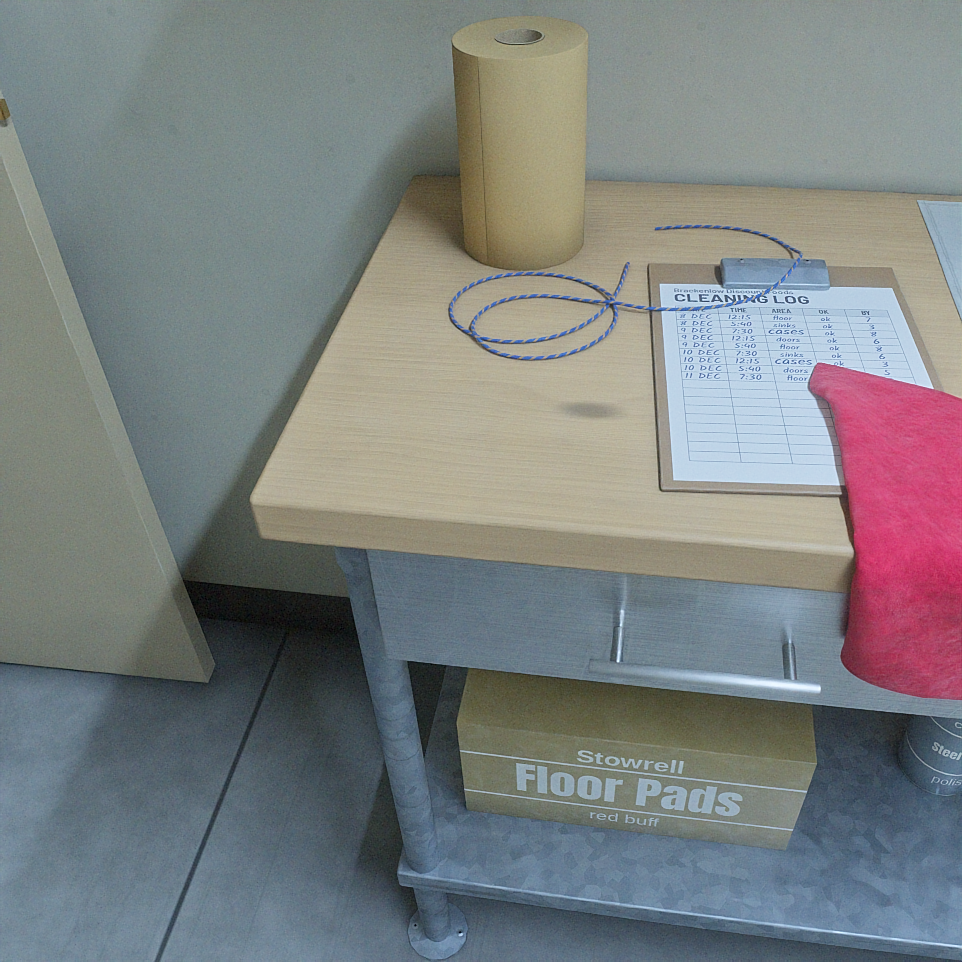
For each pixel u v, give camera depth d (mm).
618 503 674
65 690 1659
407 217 1013
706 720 1070
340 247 1189
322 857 1411
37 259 1096
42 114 1132
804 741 1043
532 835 1189
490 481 698
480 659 798
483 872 1157
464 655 798
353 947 1310
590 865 1157
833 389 731
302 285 1237
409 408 767
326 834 1438
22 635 1631
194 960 1304
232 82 1067
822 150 1006
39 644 1642
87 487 1350
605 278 901
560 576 712
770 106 985
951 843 1149
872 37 921
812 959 1265
